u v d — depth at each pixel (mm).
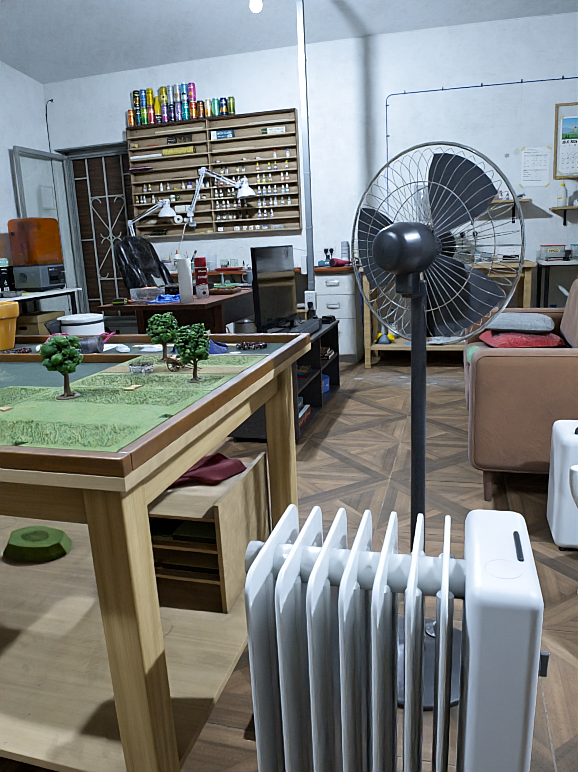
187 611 1315
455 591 760
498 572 693
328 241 5148
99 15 4262
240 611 1307
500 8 4229
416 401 1263
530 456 2143
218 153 5201
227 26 4488
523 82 4457
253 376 1109
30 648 1205
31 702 1054
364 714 891
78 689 1085
